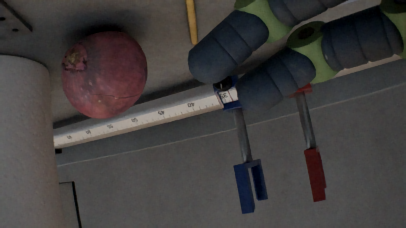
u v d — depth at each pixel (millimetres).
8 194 223
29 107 263
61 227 266
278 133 668
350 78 590
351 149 595
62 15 220
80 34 256
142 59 244
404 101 558
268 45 372
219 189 707
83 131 533
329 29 86
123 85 229
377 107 582
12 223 217
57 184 283
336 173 601
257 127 690
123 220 807
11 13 192
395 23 72
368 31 77
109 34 236
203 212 715
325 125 626
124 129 512
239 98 98
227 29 91
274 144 668
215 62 92
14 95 252
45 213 245
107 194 840
